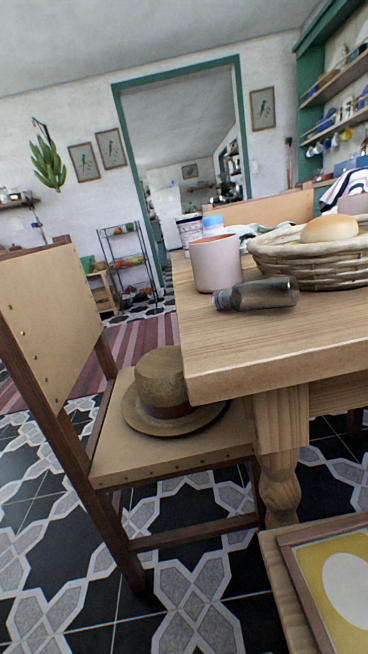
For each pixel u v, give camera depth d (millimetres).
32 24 1770
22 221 2952
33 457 1262
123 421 677
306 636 288
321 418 1122
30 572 817
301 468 940
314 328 254
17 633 694
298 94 2334
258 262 387
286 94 2663
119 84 2538
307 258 310
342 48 2011
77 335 633
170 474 562
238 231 634
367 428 1033
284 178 2964
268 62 2555
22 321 429
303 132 2449
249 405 339
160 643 625
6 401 1785
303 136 2462
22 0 1564
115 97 2574
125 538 659
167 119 3981
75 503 997
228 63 2533
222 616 644
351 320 254
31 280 482
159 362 692
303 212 1010
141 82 2543
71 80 2492
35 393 447
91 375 1872
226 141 5705
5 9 1597
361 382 342
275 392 312
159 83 2592
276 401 317
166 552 789
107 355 851
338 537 354
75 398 1647
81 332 661
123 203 2952
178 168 7399
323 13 1807
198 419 622
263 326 281
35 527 944
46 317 507
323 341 230
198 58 2508
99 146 2709
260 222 1017
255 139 2797
